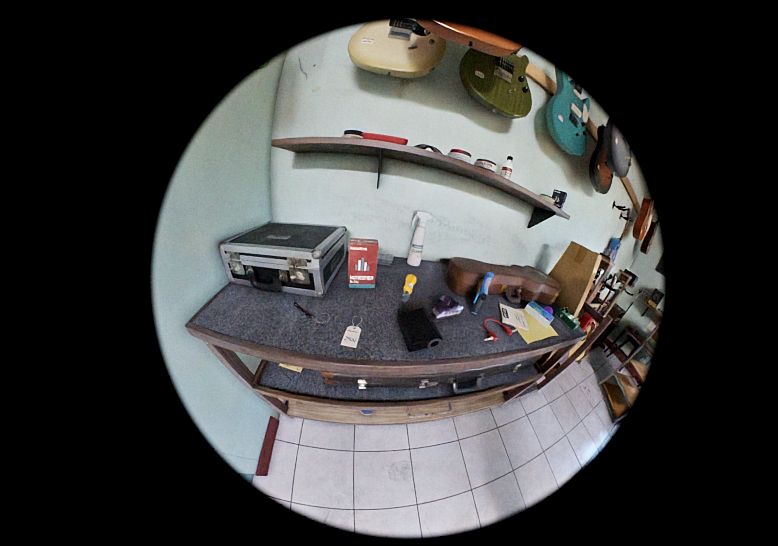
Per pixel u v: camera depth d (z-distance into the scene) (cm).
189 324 20.0
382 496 38.8
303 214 61.2
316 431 59.8
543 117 44.4
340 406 44.1
